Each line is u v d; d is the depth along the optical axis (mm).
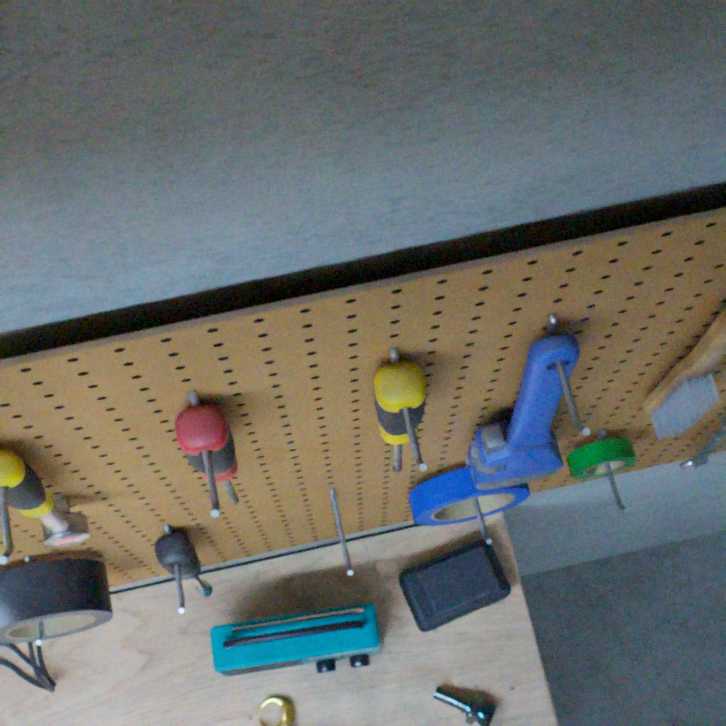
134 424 808
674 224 678
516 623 1517
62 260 603
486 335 793
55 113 477
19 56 437
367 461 1061
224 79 480
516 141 589
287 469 1024
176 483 985
